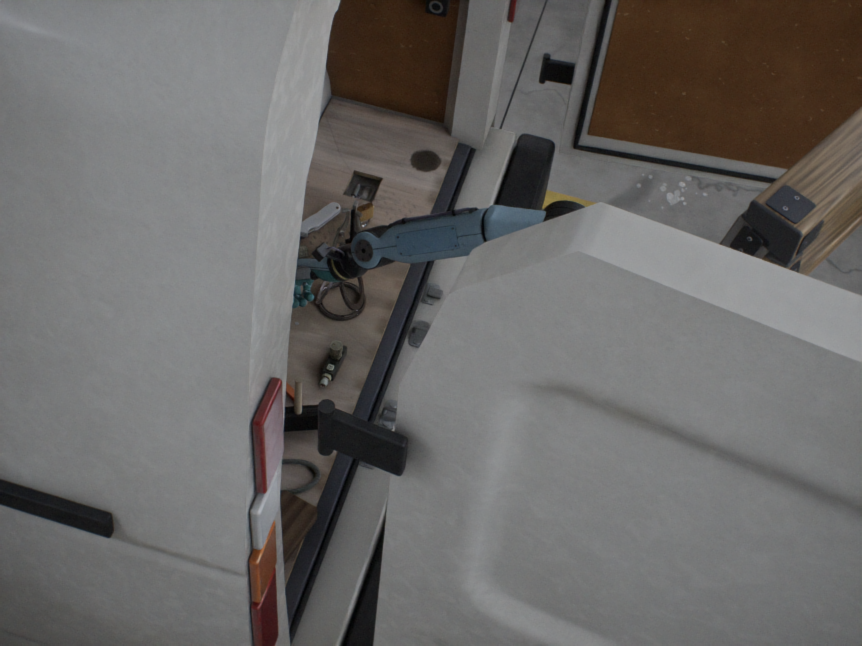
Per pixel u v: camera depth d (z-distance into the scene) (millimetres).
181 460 1472
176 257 1271
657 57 2810
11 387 1466
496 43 2810
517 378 1147
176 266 1278
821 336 967
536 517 1327
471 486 1310
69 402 1456
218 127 1170
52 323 1373
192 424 1423
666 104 2909
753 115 2894
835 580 1188
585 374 1102
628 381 1084
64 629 1912
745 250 1434
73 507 1579
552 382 1130
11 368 1443
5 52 1185
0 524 1684
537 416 1199
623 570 1330
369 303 2686
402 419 1276
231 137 1172
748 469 1123
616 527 1277
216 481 1481
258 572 1603
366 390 2560
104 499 1565
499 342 1121
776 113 2879
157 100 1172
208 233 1243
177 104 1169
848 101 2821
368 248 2267
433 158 2976
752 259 1012
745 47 2752
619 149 3042
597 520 1283
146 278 1298
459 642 1586
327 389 2537
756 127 2920
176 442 1452
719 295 984
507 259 1073
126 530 1597
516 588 1454
